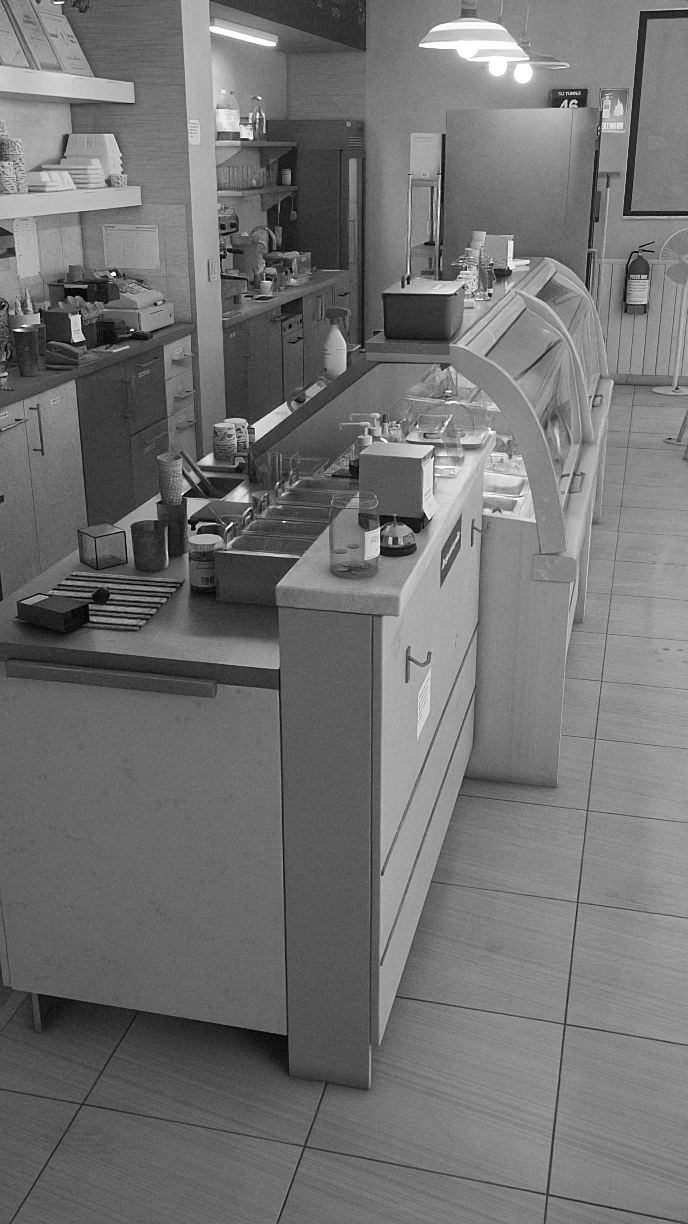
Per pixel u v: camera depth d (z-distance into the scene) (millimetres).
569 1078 2419
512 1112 2334
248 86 8472
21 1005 2628
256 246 7994
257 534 2496
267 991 2362
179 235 5929
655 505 6280
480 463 2888
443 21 8904
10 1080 2419
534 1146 2256
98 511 5209
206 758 2207
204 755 2206
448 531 2672
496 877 3077
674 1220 2107
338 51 9080
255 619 2330
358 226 9335
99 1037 2532
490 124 5489
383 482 2304
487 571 3322
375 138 9301
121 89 5603
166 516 2663
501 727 3479
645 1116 2326
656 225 9031
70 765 2287
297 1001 2353
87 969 2456
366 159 9370
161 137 5789
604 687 4160
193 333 6092
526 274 4851
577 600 4692
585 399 4412
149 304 5811
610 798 3450
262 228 8290
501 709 3459
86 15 5678
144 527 2634
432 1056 2476
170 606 2398
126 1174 2199
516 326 4053
